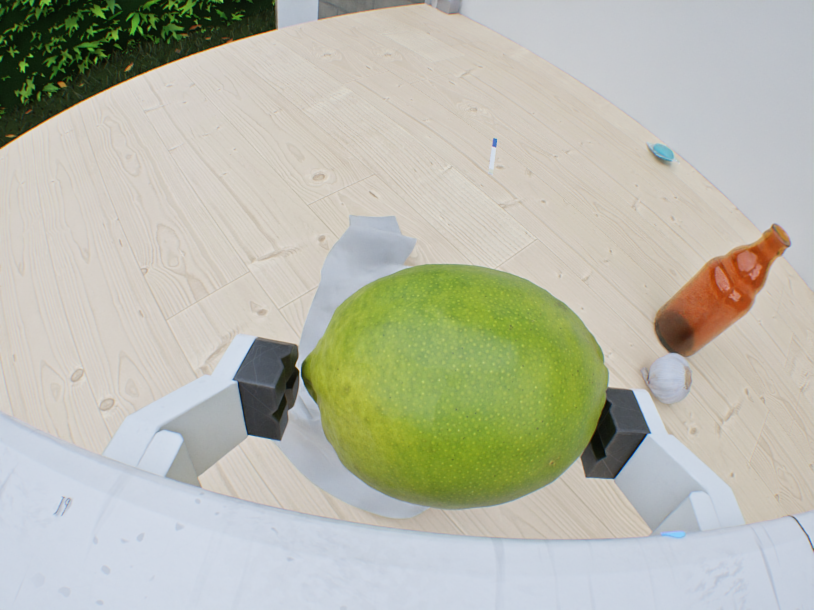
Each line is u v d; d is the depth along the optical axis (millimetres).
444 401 69
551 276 436
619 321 418
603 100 703
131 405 302
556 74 727
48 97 2116
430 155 515
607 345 400
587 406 75
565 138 593
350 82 591
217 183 444
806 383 417
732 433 363
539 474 75
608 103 701
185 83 555
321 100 555
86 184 422
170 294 362
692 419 367
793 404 394
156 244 389
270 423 89
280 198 442
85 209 401
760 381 405
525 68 715
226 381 81
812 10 296
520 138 569
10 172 420
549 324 76
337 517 286
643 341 409
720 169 595
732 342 430
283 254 403
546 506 309
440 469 72
